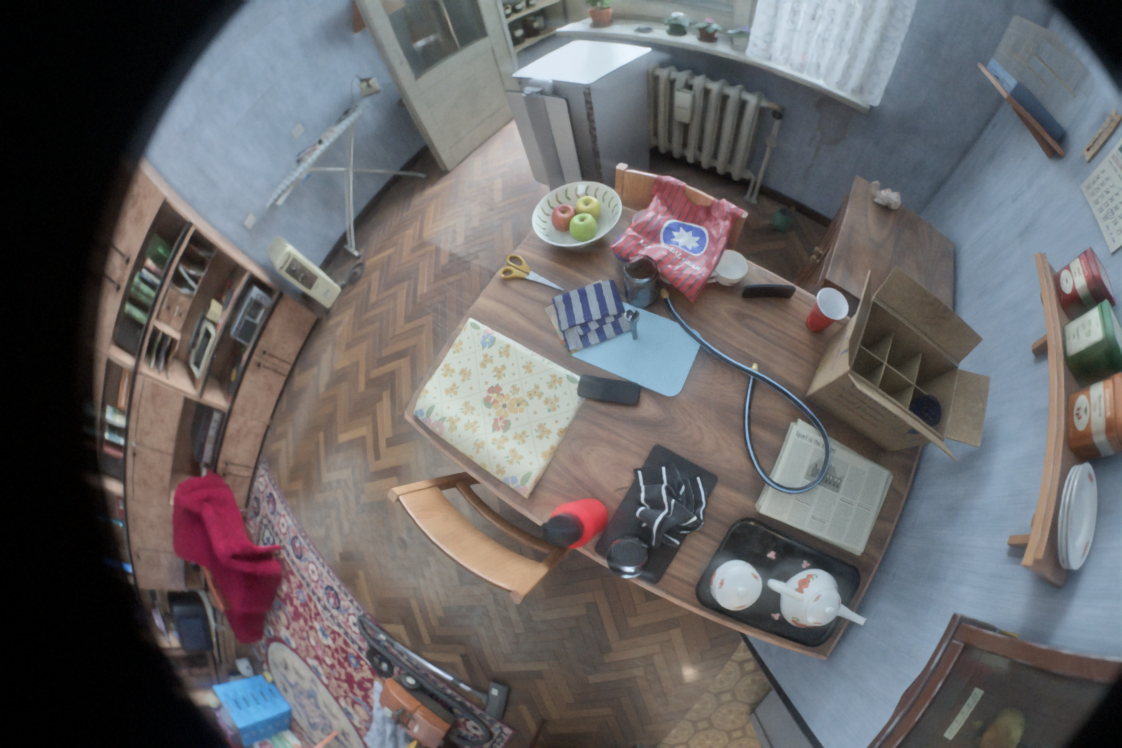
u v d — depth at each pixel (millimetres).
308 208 1417
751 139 1493
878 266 825
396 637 1179
